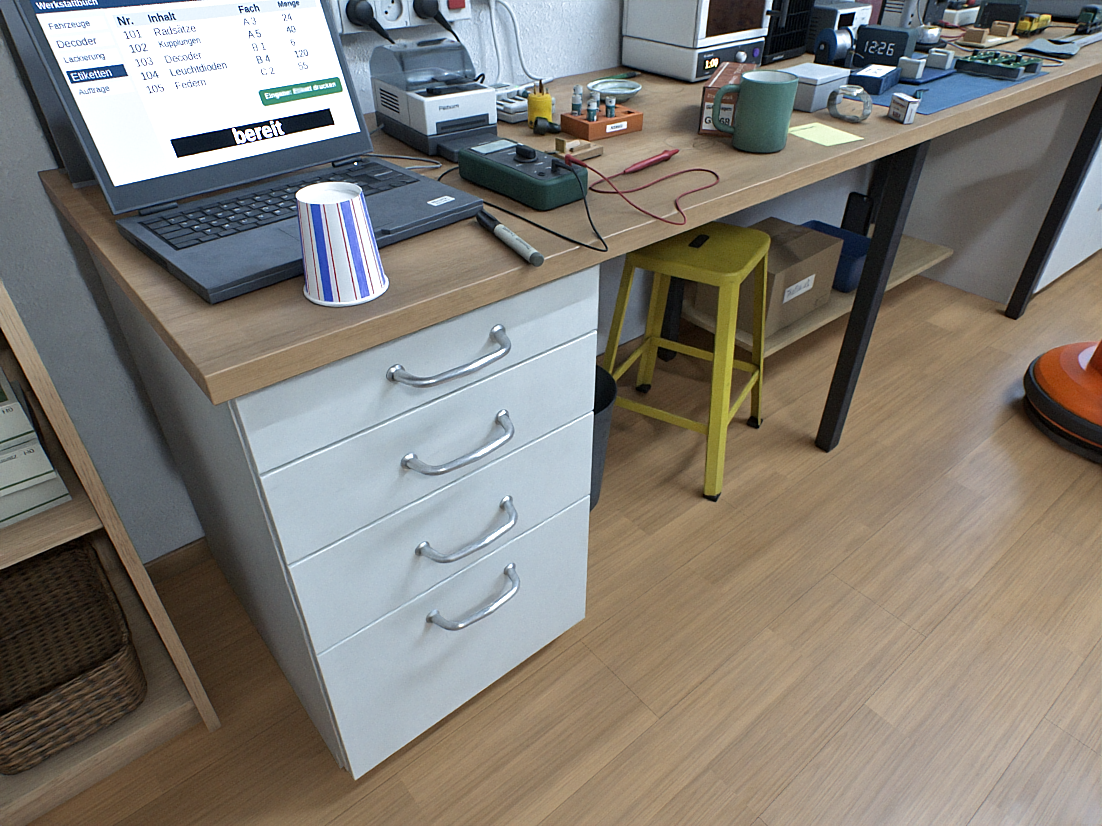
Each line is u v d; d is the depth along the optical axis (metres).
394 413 0.761
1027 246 2.168
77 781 1.056
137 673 1.050
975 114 1.267
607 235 0.810
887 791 1.070
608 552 1.443
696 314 1.925
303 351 0.628
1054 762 1.107
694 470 1.642
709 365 1.996
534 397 0.895
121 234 0.796
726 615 1.320
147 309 0.678
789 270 1.749
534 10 1.345
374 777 1.084
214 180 0.846
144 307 0.688
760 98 1.002
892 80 1.341
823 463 1.663
